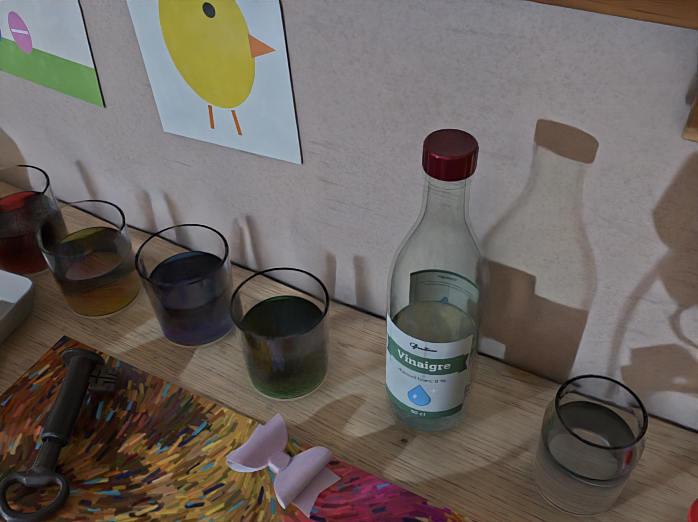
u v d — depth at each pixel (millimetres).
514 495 532
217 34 543
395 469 551
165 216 739
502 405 592
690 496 528
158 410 595
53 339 658
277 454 545
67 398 576
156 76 606
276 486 519
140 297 696
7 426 587
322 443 569
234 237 705
